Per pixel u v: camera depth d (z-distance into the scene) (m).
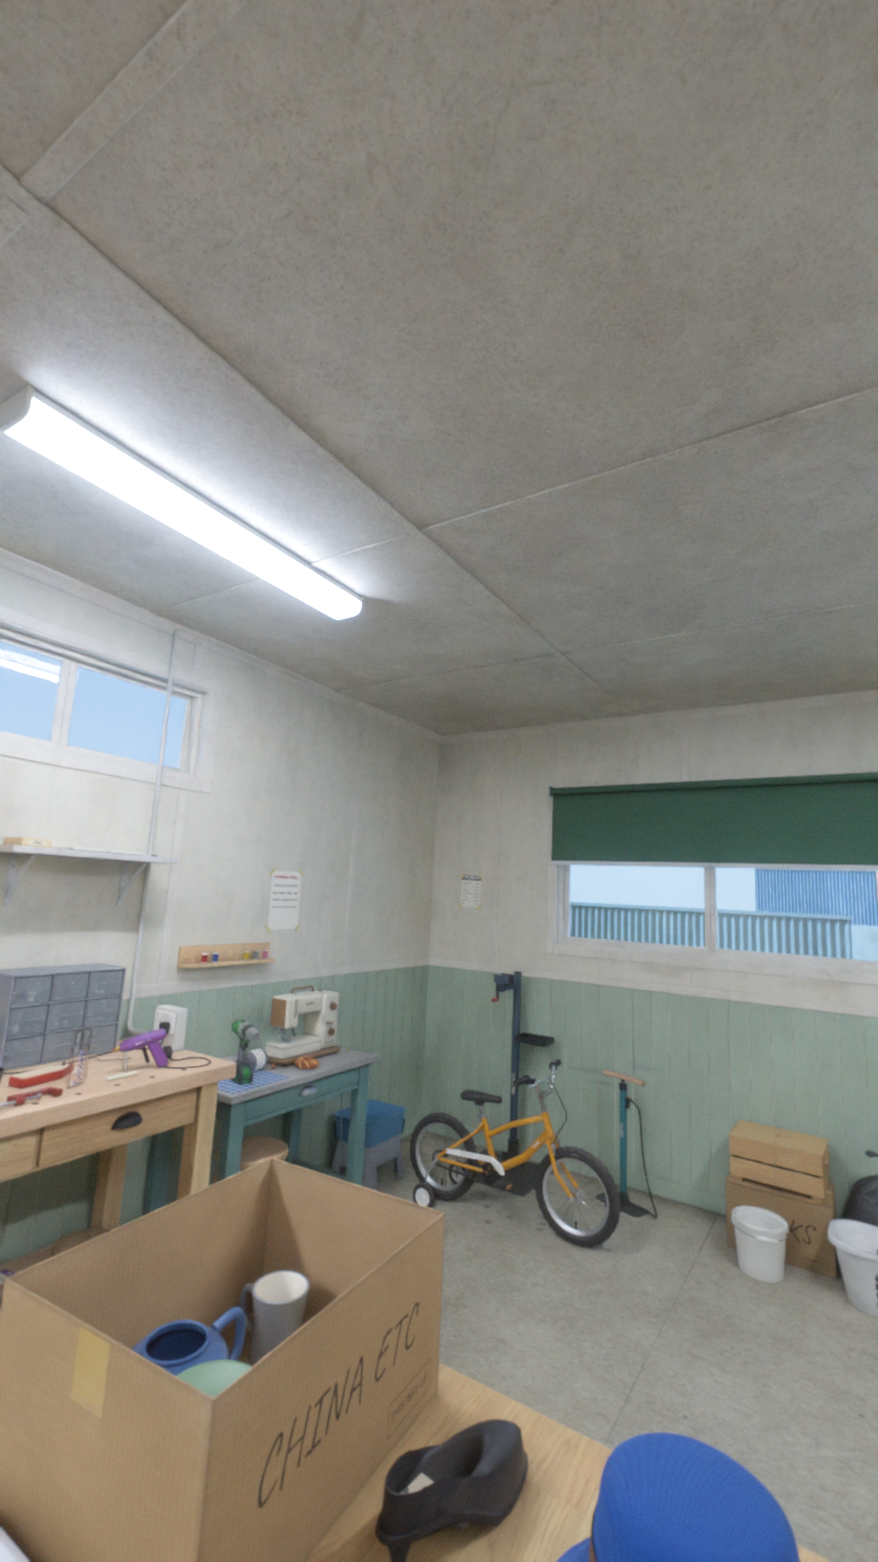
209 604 2.702
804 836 3.426
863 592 2.343
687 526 1.986
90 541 2.246
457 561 2.257
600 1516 0.611
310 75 0.938
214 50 0.916
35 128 1.022
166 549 2.274
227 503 1.982
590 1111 3.791
